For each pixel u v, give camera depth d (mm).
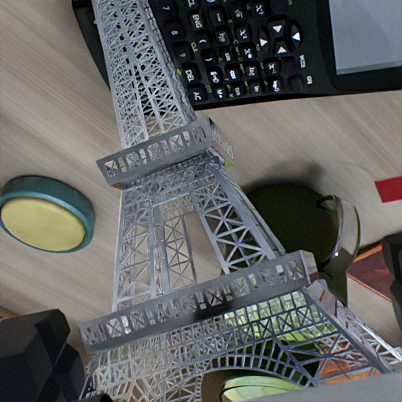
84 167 411
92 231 442
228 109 345
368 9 260
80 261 521
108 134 380
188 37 282
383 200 387
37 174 427
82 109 365
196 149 94
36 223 433
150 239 93
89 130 379
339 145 354
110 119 368
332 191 390
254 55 282
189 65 294
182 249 478
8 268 554
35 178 423
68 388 92
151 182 97
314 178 382
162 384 126
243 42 280
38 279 563
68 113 370
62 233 440
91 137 385
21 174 430
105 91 349
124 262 93
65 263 529
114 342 85
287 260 80
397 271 82
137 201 96
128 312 85
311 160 369
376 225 412
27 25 319
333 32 273
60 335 92
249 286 81
